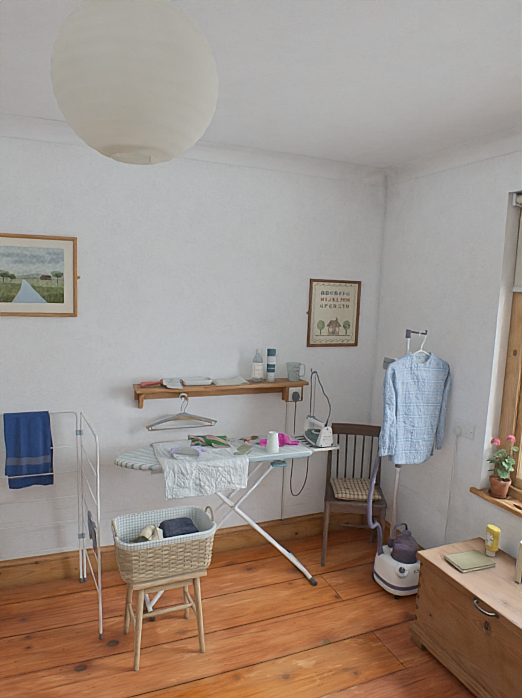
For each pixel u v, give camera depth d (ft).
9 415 8.525
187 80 2.950
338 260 10.988
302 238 10.578
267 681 7.207
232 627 8.382
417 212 10.249
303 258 10.651
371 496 9.352
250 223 10.085
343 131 8.342
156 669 7.349
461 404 9.213
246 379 10.524
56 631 8.052
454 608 7.275
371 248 11.276
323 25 4.931
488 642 6.670
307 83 6.408
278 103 7.169
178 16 2.922
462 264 9.131
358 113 7.441
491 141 8.278
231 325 10.229
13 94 7.057
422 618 7.935
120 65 2.774
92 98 2.883
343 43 5.289
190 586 9.497
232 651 7.802
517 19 4.599
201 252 9.778
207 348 10.098
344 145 9.166
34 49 5.625
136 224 9.229
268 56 5.677
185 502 10.371
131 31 2.751
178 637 8.073
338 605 9.075
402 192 10.680
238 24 4.977
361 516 12.138
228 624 8.449
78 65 2.817
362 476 12.067
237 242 10.034
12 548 9.147
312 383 11.160
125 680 7.103
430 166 9.796
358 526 10.821
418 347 10.305
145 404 9.762
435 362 9.164
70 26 2.839
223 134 8.779
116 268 9.200
